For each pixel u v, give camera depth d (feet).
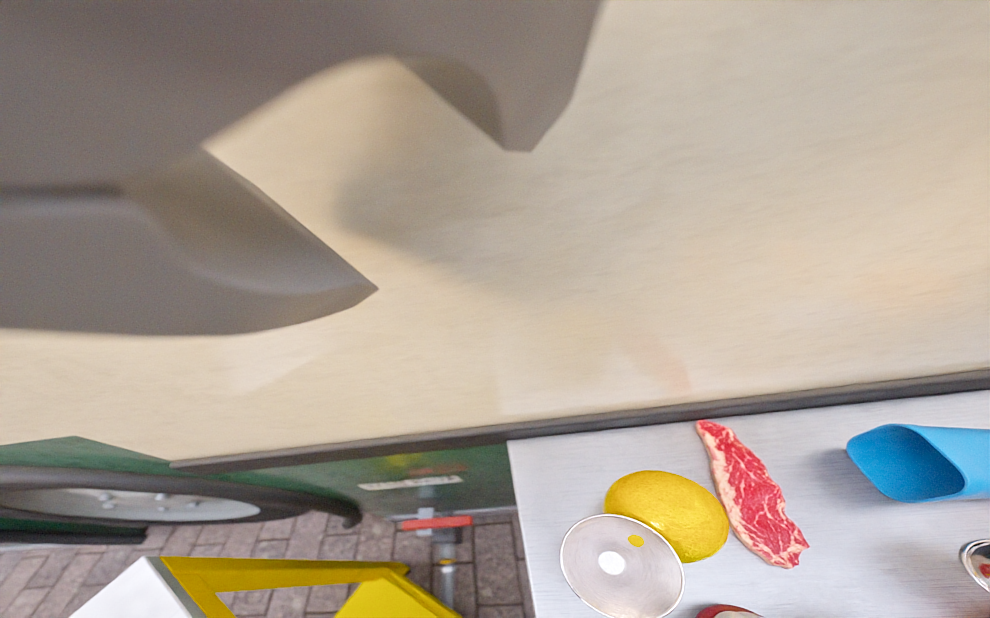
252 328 0.217
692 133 0.374
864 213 0.473
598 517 0.682
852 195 0.448
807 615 0.683
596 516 0.682
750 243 0.509
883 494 0.808
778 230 0.491
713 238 0.498
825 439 0.926
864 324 0.707
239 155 0.371
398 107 0.340
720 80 0.334
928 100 0.357
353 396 0.877
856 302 0.643
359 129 0.355
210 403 0.872
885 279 0.592
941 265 0.569
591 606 0.580
